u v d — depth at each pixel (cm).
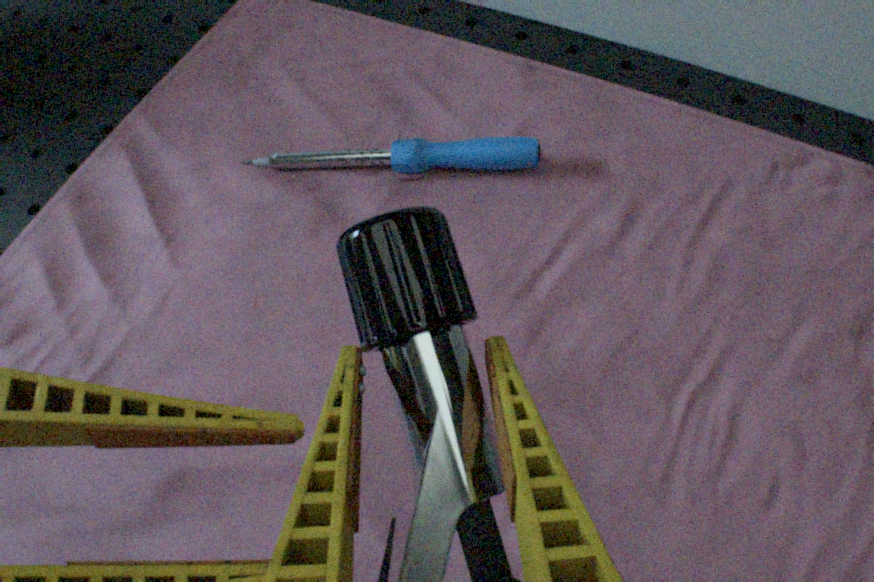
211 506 42.8
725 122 55.6
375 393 46.0
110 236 55.3
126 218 56.1
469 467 16.3
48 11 74.0
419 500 16.2
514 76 60.5
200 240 54.1
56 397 16.3
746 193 51.7
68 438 16.1
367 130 58.6
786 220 50.1
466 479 16.2
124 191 57.8
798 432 41.7
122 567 14.0
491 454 16.7
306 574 11.8
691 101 57.3
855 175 51.7
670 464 41.6
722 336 45.7
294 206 54.8
